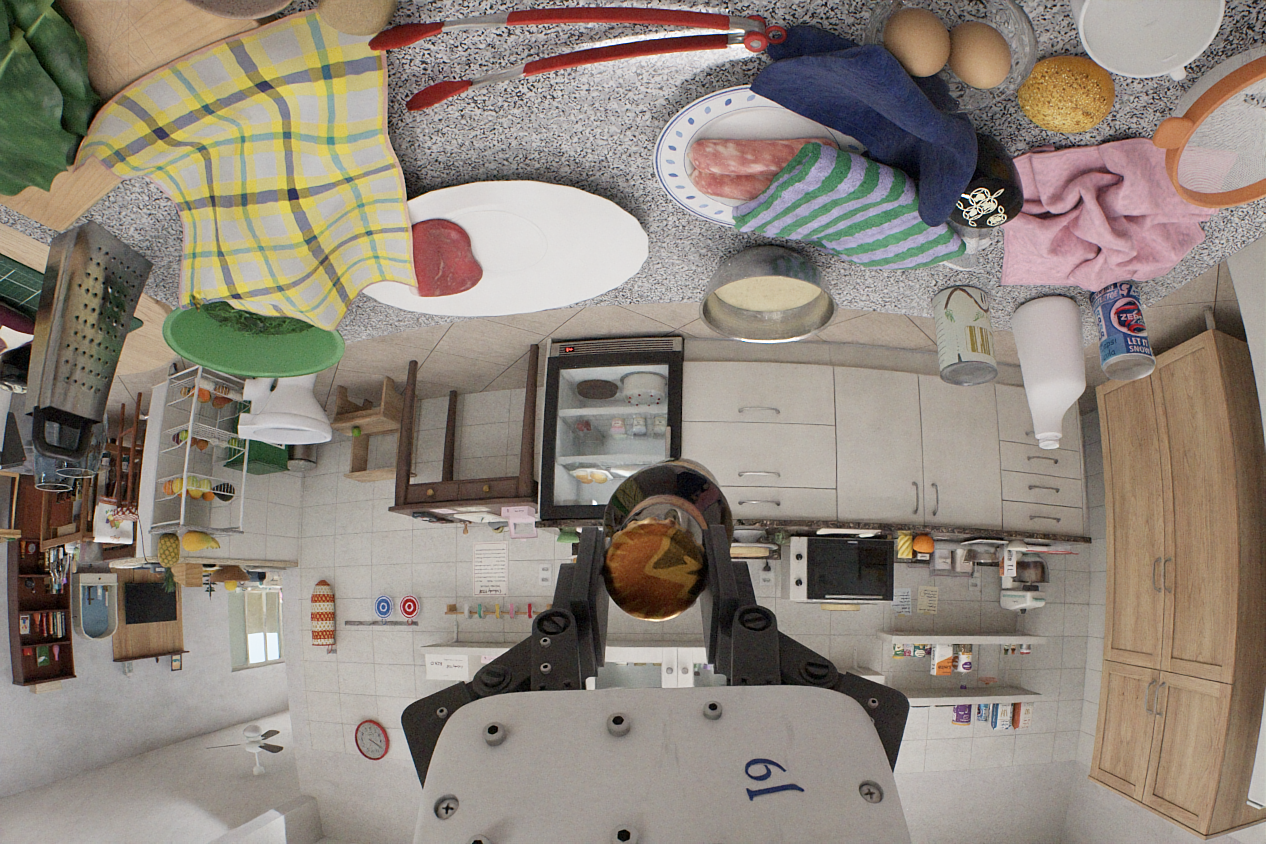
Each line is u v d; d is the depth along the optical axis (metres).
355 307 0.546
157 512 1.686
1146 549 1.804
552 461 2.157
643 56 0.244
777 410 2.147
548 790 0.093
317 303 0.407
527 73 0.233
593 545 0.161
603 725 0.106
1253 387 1.250
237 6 0.095
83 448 0.300
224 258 0.297
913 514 2.199
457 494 2.253
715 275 0.504
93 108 0.111
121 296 0.284
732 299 0.575
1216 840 1.652
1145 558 1.813
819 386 2.163
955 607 2.804
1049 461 2.172
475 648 2.569
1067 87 0.197
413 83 0.231
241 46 0.132
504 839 0.085
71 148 0.119
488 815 0.089
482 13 0.184
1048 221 0.355
